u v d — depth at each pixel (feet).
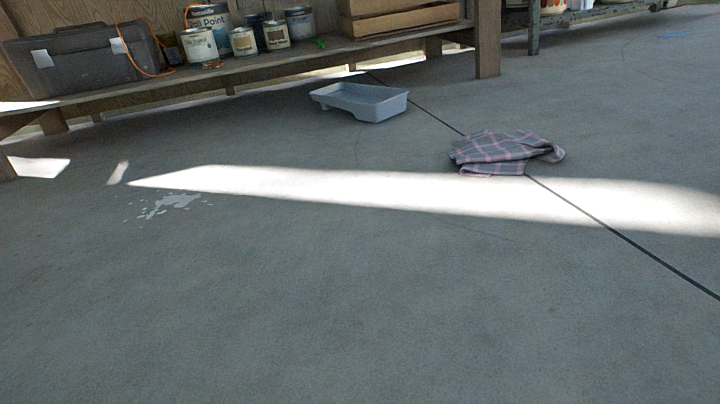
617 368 1.714
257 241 2.916
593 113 4.081
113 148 5.218
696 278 2.076
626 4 6.416
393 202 3.126
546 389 1.679
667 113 3.844
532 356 1.820
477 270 2.345
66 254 3.120
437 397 1.714
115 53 4.902
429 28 5.542
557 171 3.193
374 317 2.140
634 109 4.030
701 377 1.641
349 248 2.691
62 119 6.207
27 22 5.792
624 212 2.628
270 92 6.653
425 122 4.521
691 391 1.598
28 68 4.738
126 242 3.153
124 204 3.744
